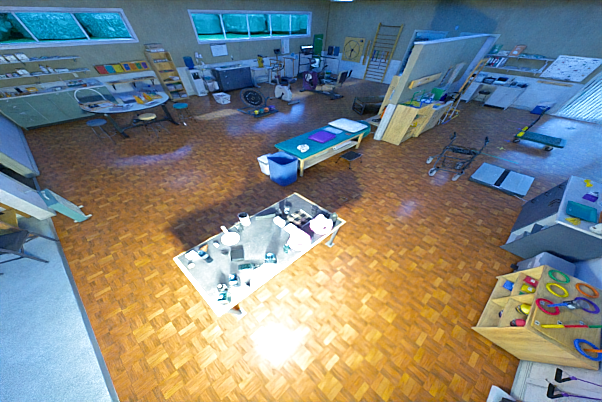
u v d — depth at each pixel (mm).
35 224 2926
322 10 8402
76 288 2266
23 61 4530
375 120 4886
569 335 1512
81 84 5347
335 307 2158
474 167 4164
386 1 7234
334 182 3737
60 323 2016
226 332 1978
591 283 1939
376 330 2007
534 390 1583
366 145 4791
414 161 4302
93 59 5332
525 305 1826
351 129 3979
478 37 4582
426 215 3158
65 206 2693
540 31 5580
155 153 4403
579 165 4272
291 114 6164
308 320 2064
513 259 2610
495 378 1754
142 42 5696
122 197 3367
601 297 1735
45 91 4921
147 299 2193
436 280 2391
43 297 2194
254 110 6369
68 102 5225
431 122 5003
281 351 1873
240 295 1587
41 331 1964
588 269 2087
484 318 2036
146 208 3189
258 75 8541
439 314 2121
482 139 5100
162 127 4917
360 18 8059
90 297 2200
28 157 4044
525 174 4005
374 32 8057
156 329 1989
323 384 1711
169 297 2211
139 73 6095
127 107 4577
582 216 2162
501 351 1895
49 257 2544
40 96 4864
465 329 2023
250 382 1715
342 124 4094
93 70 5465
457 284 2359
